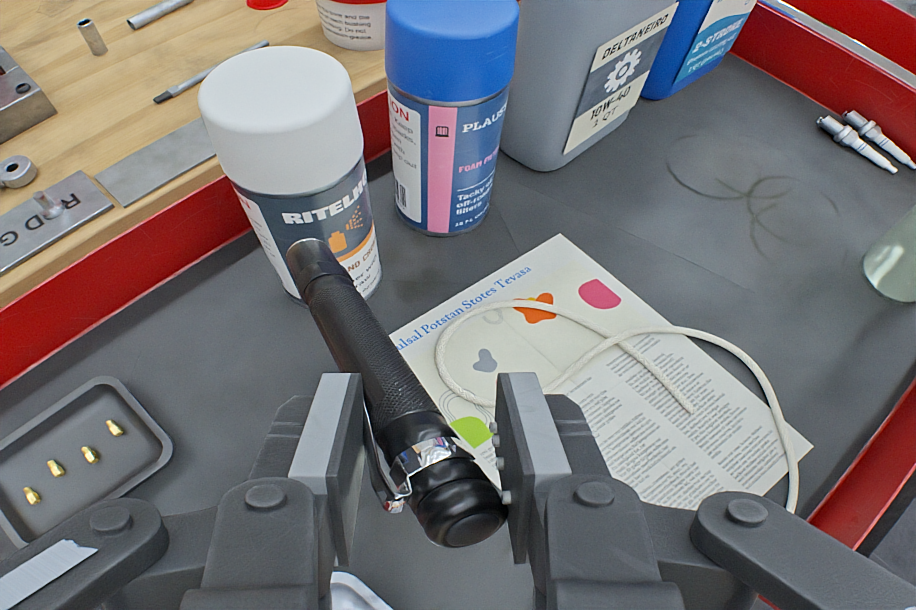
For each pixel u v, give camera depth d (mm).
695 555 74
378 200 457
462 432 373
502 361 397
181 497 342
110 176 564
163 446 340
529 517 90
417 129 335
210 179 596
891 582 61
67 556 63
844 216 476
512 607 323
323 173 269
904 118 495
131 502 75
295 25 696
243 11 709
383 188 463
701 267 442
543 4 335
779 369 405
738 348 405
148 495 341
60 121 606
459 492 100
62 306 361
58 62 655
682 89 540
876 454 362
